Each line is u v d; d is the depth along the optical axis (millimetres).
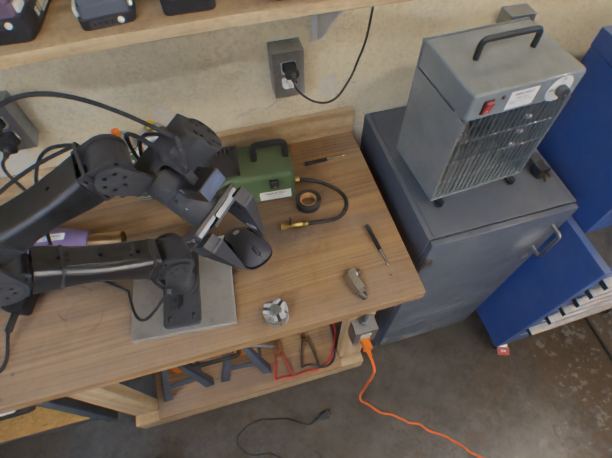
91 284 847
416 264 973
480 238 901
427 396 1561
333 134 1085
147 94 845
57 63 732
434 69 724
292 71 810
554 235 1087
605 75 855
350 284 832
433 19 890
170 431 1487
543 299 1194
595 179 948
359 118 1095
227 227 927
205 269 850
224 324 787
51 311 813
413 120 857
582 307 1168
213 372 1474
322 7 545
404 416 1522
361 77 975
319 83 954
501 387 1579
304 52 870
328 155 1049
